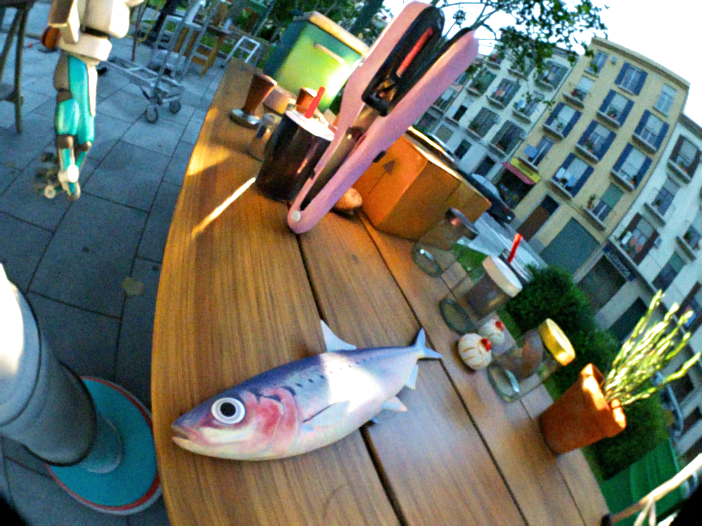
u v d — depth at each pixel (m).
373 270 0.307
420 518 0.092
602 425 0.141
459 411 0.191
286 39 0.876
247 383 0.102
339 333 0.201
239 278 0.188
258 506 0.073
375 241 0.370
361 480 0.108
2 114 0.628
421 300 0.313
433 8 0.167
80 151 0.125
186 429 0.068
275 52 0.965
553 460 0.171
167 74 2.656
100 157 1.110
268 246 0.236
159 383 0.098
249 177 0.309
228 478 0.079
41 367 0.084
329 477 0.103
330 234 0.316
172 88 1.874
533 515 0.097
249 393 0.095
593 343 1.653
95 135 1.185
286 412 0.094
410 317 0.272
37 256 0.552
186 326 0.133
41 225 0.630
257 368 0.140
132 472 0.284
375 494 0.102
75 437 0.123
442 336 0.275
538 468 0.154
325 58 0.832
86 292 0.643
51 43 1.290
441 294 0.357
